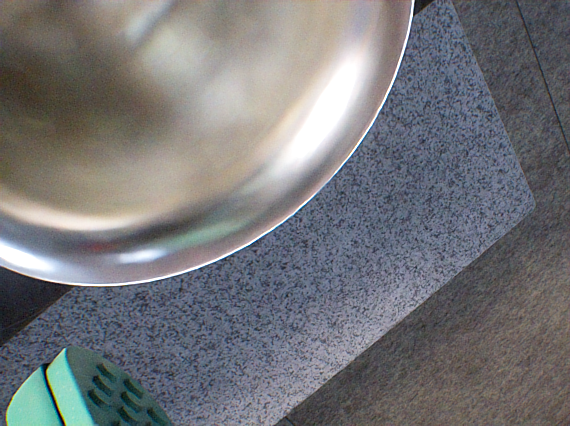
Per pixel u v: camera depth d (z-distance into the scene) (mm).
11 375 646
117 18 215
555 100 1503
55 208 173
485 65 1379
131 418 107
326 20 186
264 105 195
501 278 1686
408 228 781
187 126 199
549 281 1772
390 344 1621
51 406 104
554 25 1409
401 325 1608
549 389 1994
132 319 678
